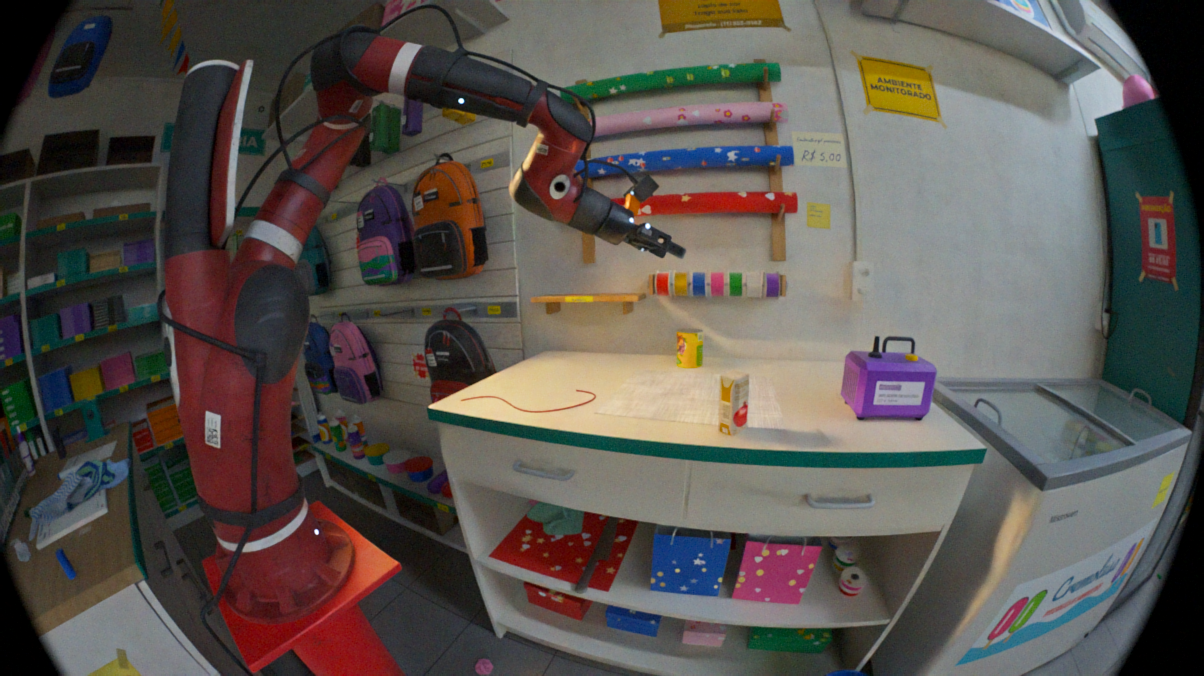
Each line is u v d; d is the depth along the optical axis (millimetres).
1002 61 412
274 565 248
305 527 304
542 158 544
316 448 1711
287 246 421
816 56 755
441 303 1426
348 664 296
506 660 874
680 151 932
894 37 612
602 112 1052
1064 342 537
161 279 1186
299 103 1259
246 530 220
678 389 817
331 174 474
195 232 199
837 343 946
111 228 713
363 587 308
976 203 653
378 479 1474
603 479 658
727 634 838
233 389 231
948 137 642
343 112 431
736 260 1015
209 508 210
